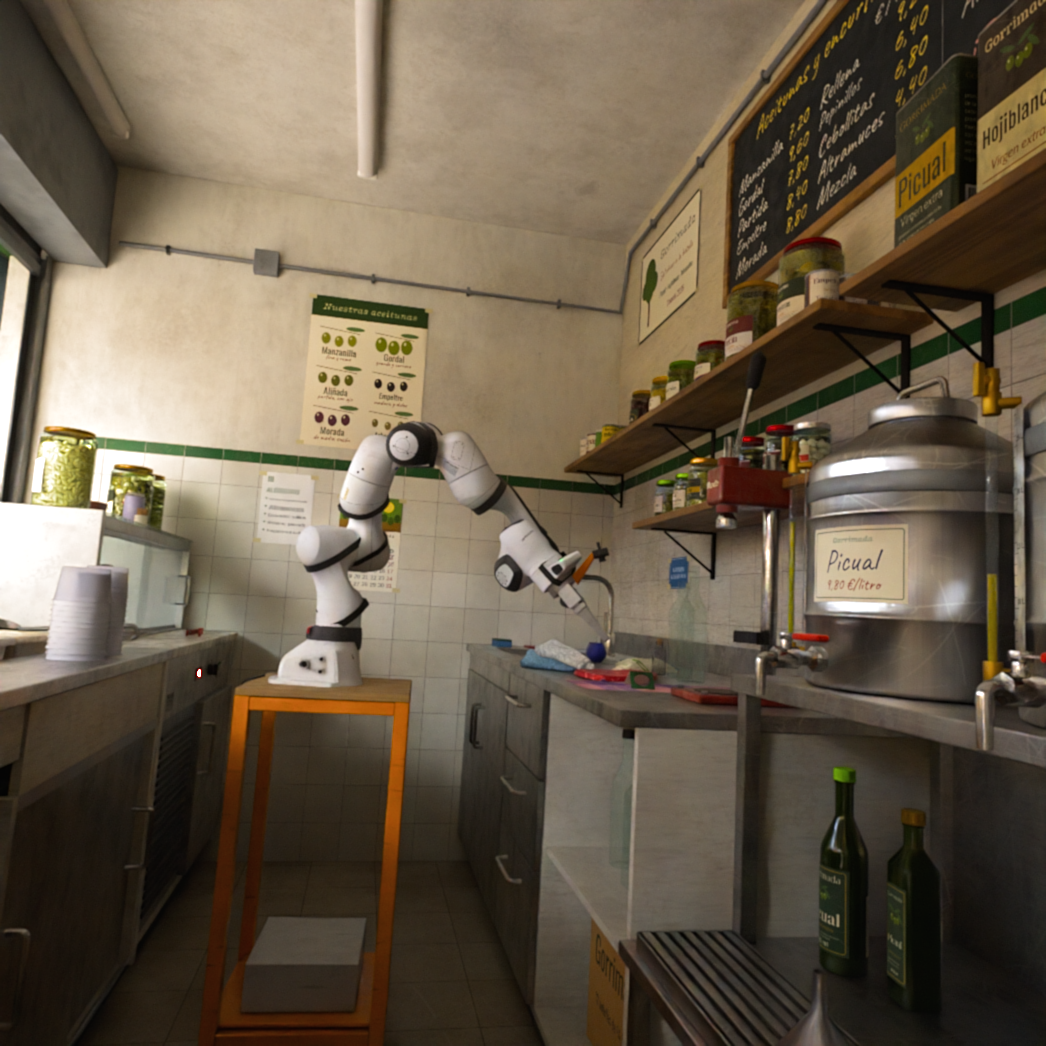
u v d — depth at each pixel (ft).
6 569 6.747
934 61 5.357
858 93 6.214
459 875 10.249
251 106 9.346
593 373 11.888
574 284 11.966
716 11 7.470
